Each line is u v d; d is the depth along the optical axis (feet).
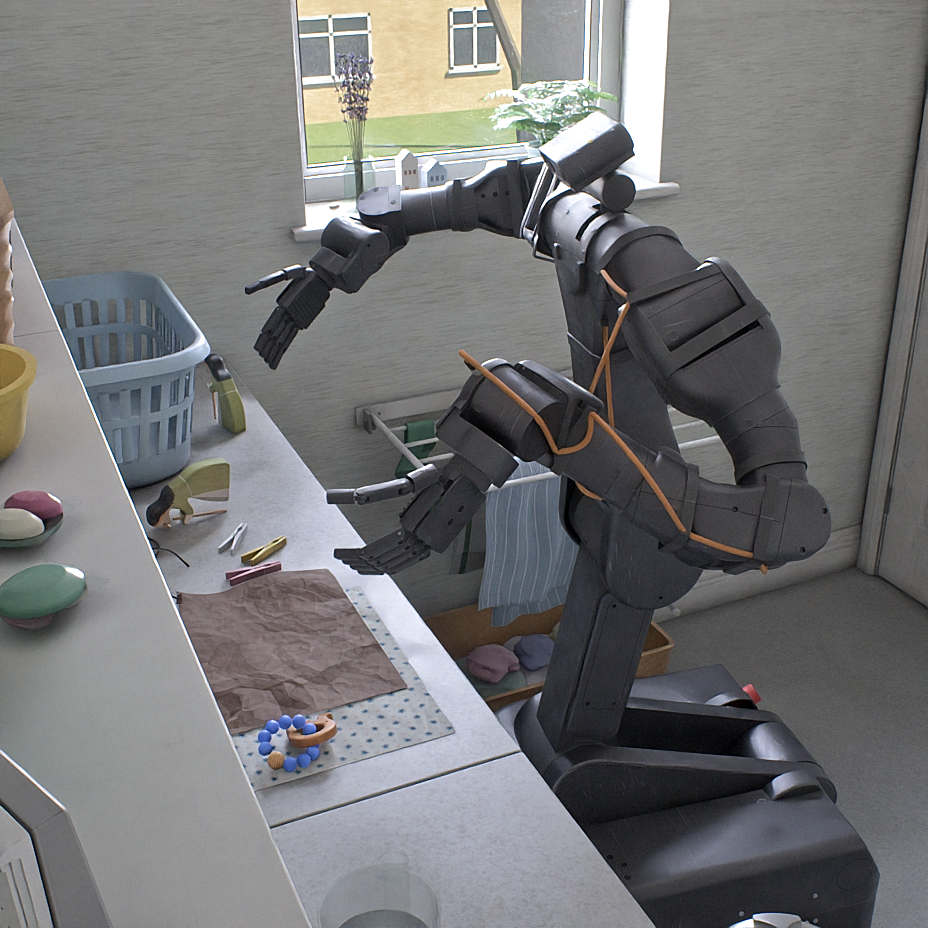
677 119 8.310
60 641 1.749
